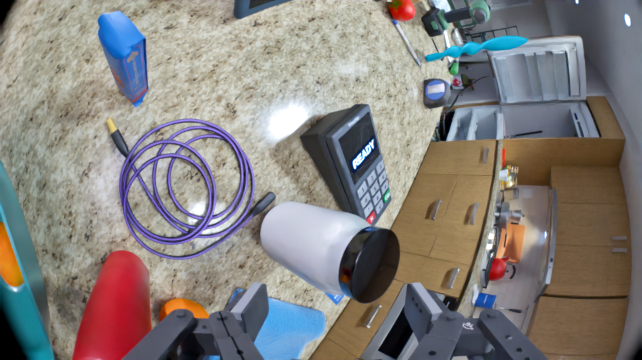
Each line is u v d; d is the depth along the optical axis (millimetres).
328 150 261
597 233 813
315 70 311
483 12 409
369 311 1401
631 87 499
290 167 287
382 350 1135
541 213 1553
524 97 1750
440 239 1518
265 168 264
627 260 433
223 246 227
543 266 1148
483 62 2867
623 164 746
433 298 101
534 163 1648
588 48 1258
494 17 3778
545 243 1304
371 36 399
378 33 415
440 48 658
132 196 163
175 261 189
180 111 196
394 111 441
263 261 260
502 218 1439
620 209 688
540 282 1100
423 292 102
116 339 51
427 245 1549
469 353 63
